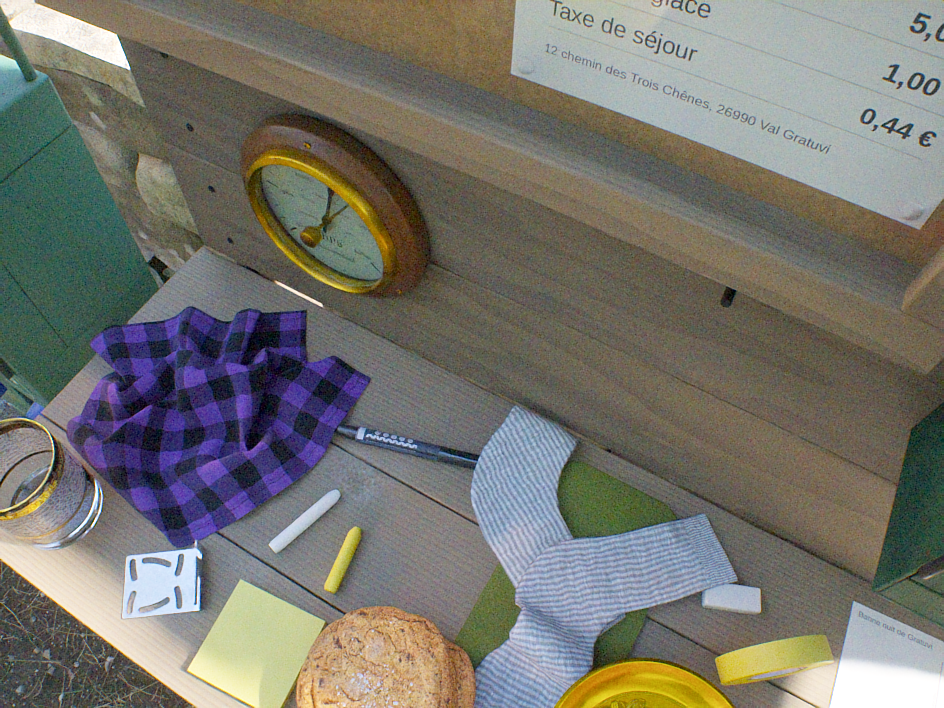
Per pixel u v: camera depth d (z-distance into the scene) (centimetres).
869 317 30.1
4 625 137.6
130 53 53.2
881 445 43.3
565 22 32.1
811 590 55.5
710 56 29.8
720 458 53.8
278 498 58.8
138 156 106.5
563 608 53.5
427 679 47.1
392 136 37.5
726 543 57.5
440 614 54.2
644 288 44.1
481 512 57.5
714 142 32.9
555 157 33.4
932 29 24.4
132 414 61.6
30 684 131.9
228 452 60.6
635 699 48.3
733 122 31.6
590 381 55.1
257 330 67.5
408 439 60.6
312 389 63.1
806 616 54.4
